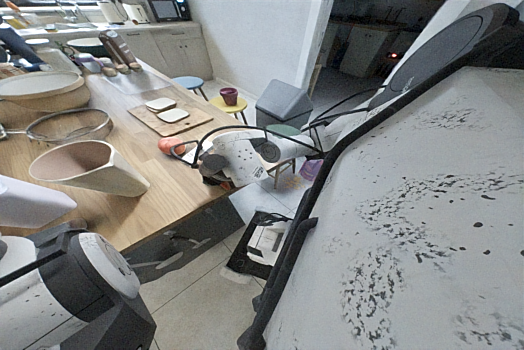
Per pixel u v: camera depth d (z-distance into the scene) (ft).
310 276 0.198
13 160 1.765
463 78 0.266
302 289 0.209
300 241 0.292
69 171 1.190
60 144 1.772
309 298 0.173
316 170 4.374
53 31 5.319
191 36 7.580
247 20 5.662
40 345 0.264
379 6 9.523
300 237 0.292
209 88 9.176
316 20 4.220
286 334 0.199
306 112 4.340
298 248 0.293
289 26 4.834
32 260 0.310
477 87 0.238
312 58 5.139
